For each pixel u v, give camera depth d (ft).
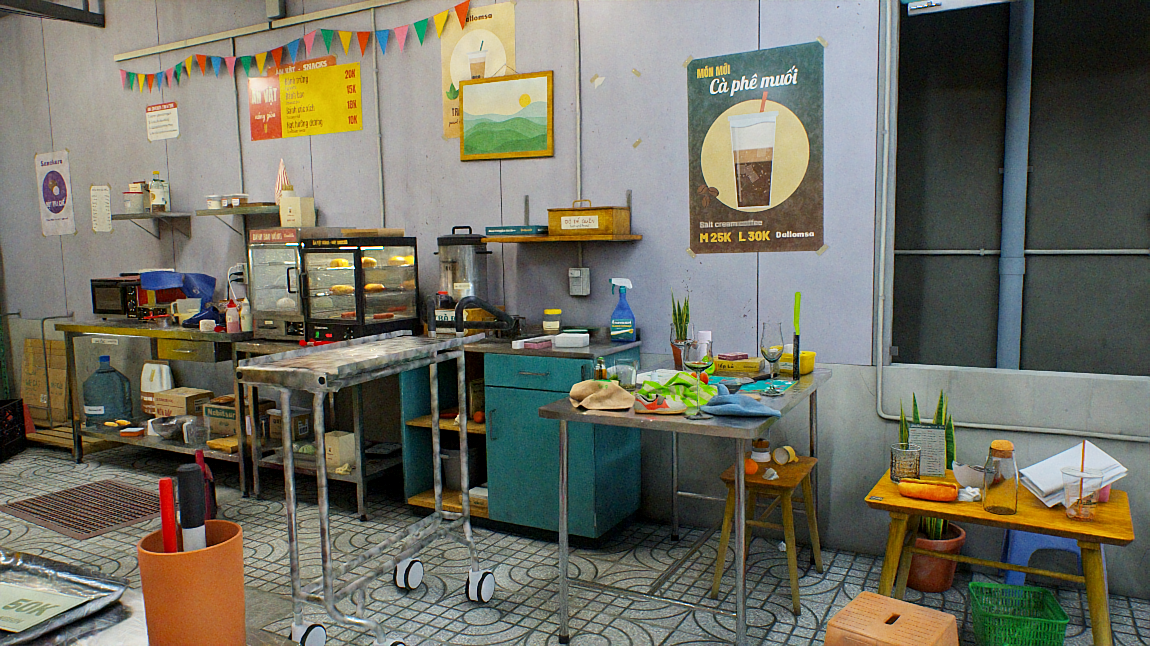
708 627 8.422
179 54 15.644
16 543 11.240
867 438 10.103
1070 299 11.413
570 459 10.457
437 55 12.684
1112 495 7.336
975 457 9.524
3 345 19.623
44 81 17.930
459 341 8.458
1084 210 11.223
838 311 10.114
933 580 9.074
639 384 9.004
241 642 2.024
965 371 9.481
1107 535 6.378
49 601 2.327
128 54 16.288
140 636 2.141
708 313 10.949
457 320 9.099
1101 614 6.523
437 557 10.441
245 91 14.863
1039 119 11.369
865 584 9.382
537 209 12.089
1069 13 11.070
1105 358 11.284
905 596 9.051
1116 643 7.931
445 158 12.816
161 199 15.406
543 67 11.789
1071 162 11.238
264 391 15.464
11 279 19.452
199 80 15.443
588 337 10.926
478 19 12.241
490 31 12.160
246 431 14.229
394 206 13.426
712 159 10.693
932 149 12.071
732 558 10.219
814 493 9.866
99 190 17.349
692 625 8.472
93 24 16.469
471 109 12.413
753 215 10.502
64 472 14.789
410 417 11.987
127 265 17.154
